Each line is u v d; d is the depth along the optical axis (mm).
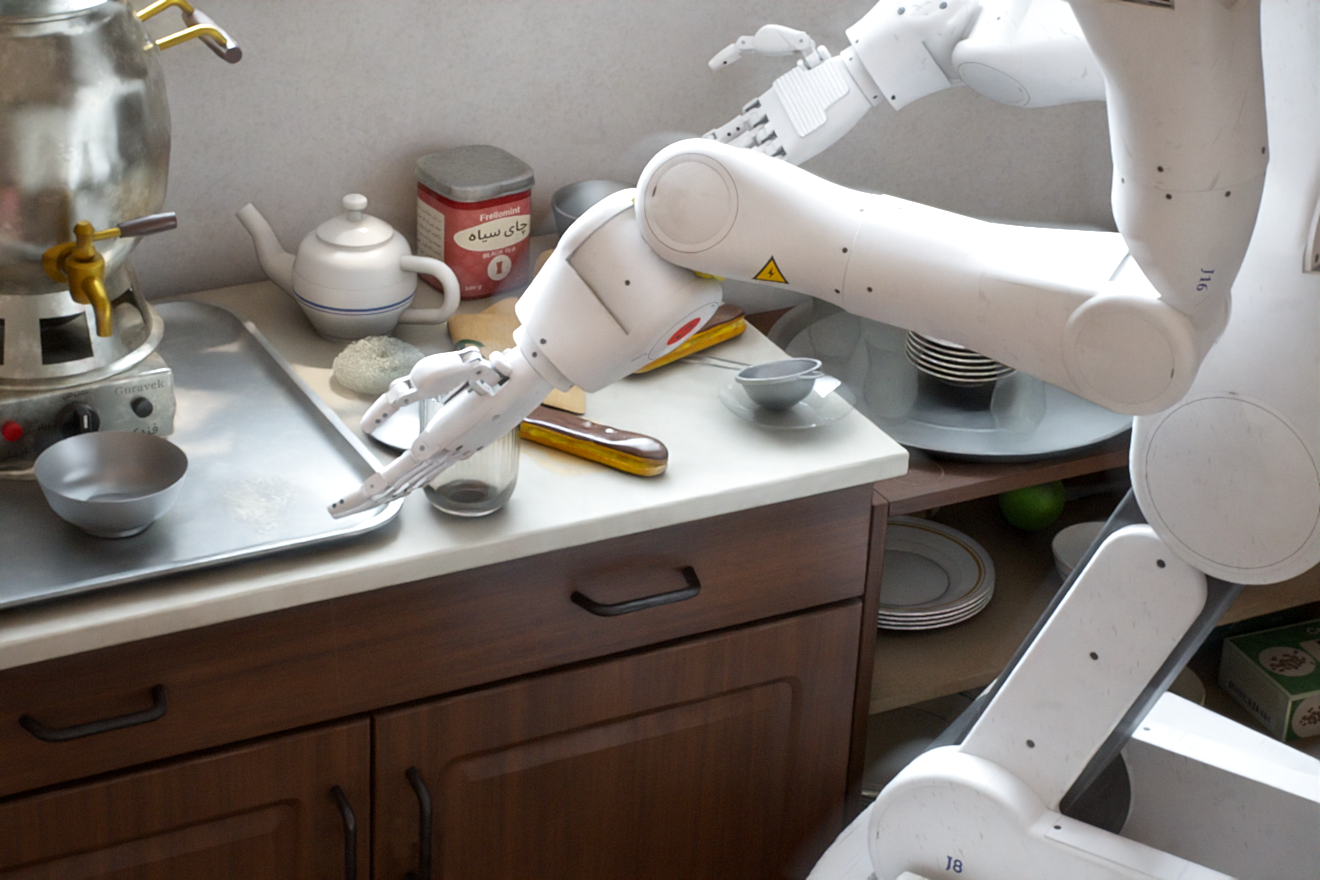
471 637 2282
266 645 2194
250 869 2278
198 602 2115
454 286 2463
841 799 2548
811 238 1916
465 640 2280
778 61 2789
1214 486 2022
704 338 2509
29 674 2108
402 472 2008
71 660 2119
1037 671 2200
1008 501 2908
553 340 1977
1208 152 1757
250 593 2131
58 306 2228
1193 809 2333
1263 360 1966
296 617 2196
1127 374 1850
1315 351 1944
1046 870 2221
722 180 1925
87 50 2143
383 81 2600
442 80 2627
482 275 2579
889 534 2874
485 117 2664
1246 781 2297
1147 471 2046
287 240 2623
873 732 2933
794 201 1919
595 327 1972
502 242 2576
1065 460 2633
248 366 2445
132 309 2347
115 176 2172
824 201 1922
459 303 2580
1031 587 2853
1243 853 2323
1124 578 2129
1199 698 2957
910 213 1912
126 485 2231
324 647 2220
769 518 2372
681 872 2496
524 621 2299
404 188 2656
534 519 2244
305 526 2212
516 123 2683
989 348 1895
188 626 2118
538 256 2677
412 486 2058
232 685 2195
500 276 2590
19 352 2227
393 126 2624
